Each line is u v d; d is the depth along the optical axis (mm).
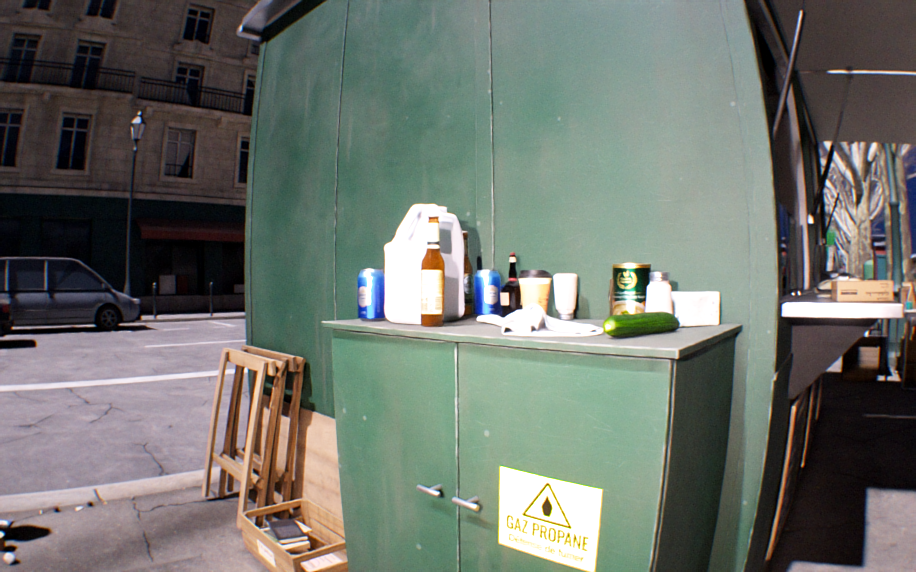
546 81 1329
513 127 1404
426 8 1632
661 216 1135
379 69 1788
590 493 771
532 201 1368
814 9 1529
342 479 1209
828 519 1663
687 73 1072
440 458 987
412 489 1042
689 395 765
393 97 1733
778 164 3654
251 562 1598
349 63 1914
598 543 758
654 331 857
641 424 720
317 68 2070
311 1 2147
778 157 3650
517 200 1399
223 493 2144
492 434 902
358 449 1160
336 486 1875
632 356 738
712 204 1053
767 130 952
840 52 1823
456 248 1206
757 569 1212
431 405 1000
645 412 717
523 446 859
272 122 2321
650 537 699
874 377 4005
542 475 833
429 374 1003
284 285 2208
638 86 1157
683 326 969
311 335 2064
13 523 1387
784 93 1025
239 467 2036
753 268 989
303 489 2016
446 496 978
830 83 2215
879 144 5310
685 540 825
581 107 1263
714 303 992
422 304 1063
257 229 2390
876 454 2234
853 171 13101
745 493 977
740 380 1010
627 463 733
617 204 1208
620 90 1189
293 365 2024
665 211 1128
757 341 981
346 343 1178
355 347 1156
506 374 883
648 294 960
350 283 1883
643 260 1167
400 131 1707
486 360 911
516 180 1401
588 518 772
